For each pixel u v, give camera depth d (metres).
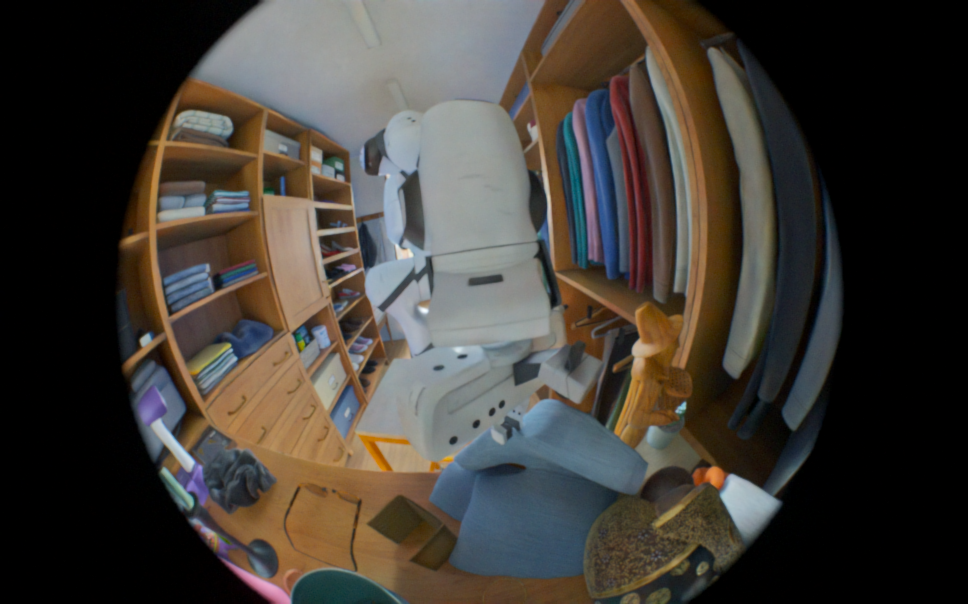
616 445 0.185
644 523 0.104
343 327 1.804
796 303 0.081
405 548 0.190
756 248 0.163
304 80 0.605
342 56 0.567
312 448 0.836
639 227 0.486
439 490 0.290
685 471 0.137
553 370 0.144
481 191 0.141
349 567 0.130
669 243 0.396
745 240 0.187
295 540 0.136
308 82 0.641
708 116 0.176
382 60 0.729
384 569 0.145
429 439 0.138
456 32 0.615
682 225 0.343
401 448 1.310
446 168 0.139
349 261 1.984
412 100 1.300
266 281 0.810
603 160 0.557
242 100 0.339
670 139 0.290
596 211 0.701
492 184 0.140
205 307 0.546
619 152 0.500
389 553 0.176
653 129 0.320
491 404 0.181
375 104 1.210
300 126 0.898
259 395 0.599
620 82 0.355
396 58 0.748
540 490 0.248
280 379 0.767
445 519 0.249
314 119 1.070
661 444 0.272
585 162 0.649
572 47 0.440
